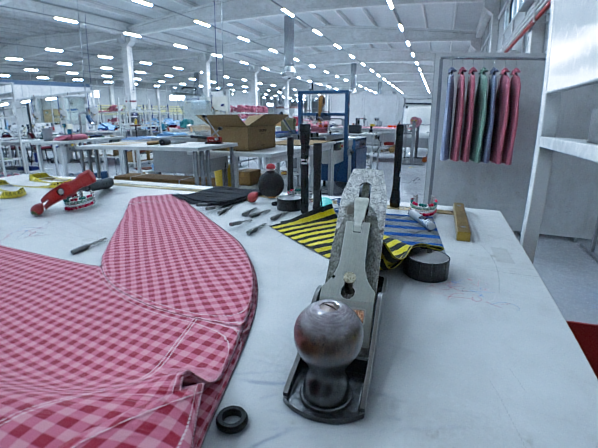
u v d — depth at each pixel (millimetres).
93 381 228
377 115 12990
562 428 201
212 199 804
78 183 699
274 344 295
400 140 713
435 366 266
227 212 710
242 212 710
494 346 287
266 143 3240
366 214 341
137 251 478
